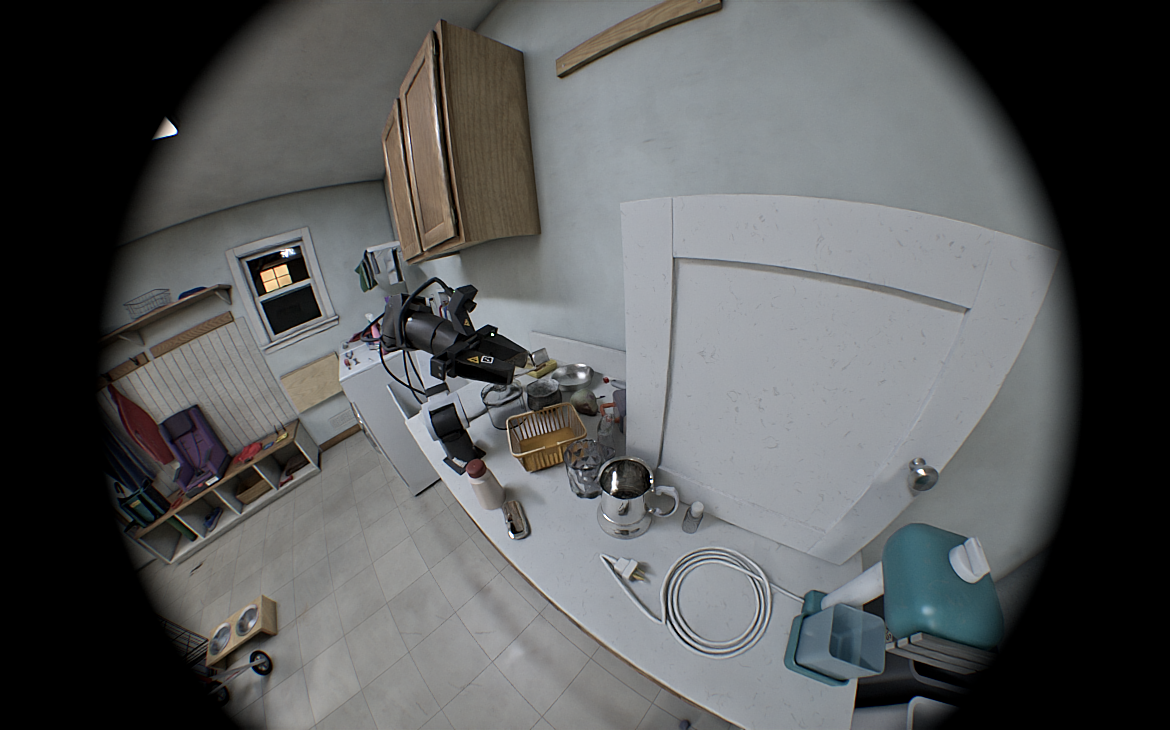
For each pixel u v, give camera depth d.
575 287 0.840
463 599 0.909
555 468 0.550
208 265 0.734
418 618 0.791
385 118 0.869
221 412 0.986
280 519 1.091
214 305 0.844
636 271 0.305
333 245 1.543
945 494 0.289
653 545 0.374
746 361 0.271
